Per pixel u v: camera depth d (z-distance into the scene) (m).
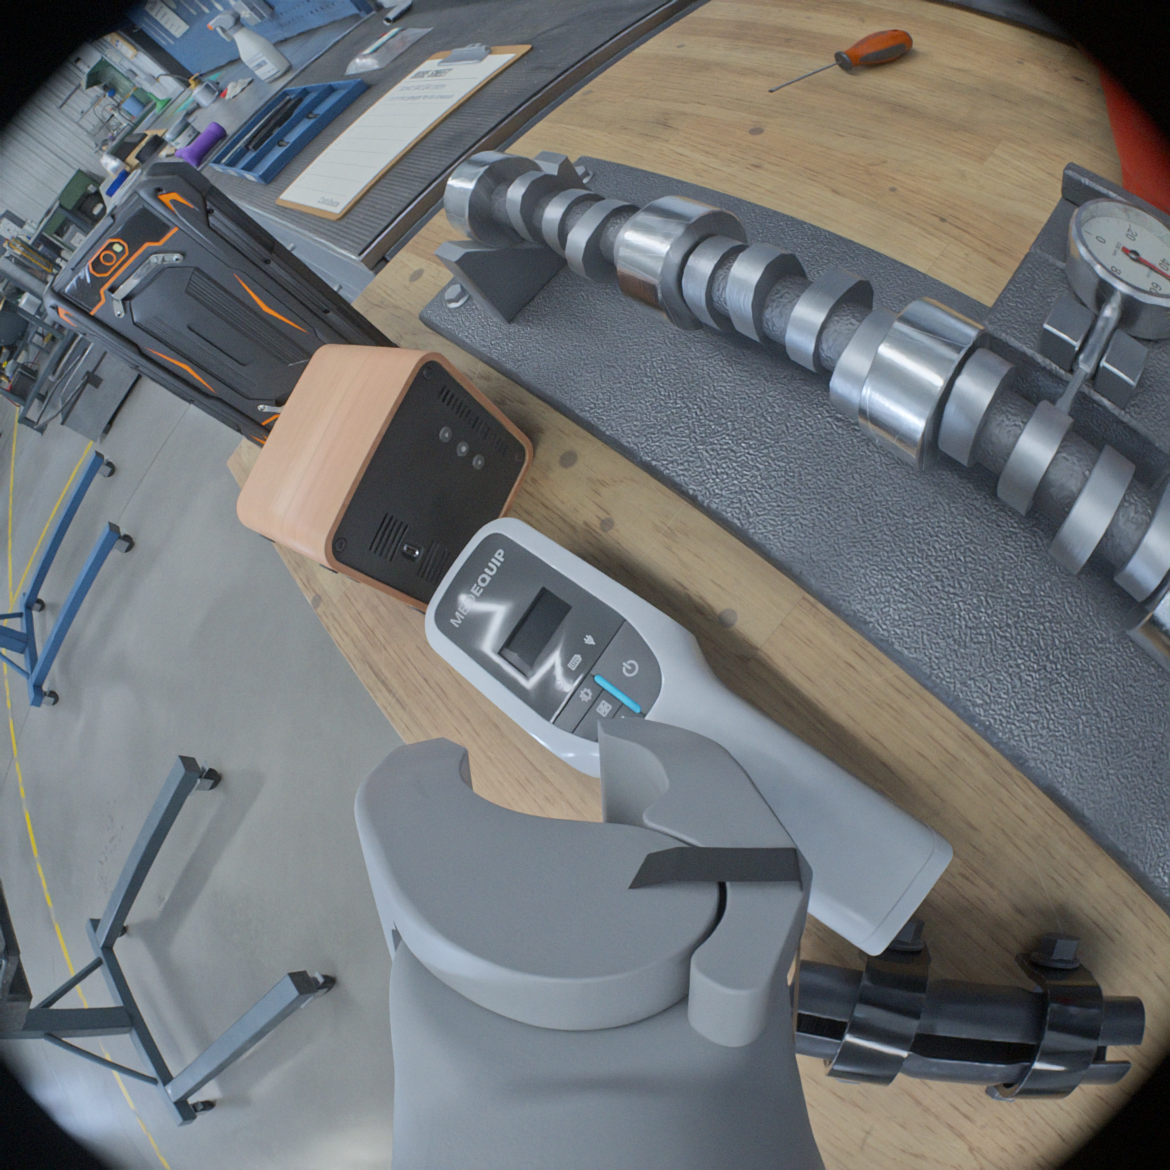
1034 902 0.189
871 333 0.185
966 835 0.210
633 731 0.169
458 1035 0.076
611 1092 0.063
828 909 0.176
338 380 0.275
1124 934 0.165
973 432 0.166
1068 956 0.160
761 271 0.200
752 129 0.360
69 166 5.352
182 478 2.223
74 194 5.340
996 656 0.211
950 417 0.170
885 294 0.270
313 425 0.273
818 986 0.174
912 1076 0.150
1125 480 0.138
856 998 0.163
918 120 0.309
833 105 0.340
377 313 0.450
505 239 0.320
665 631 0.230
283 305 0.313
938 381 0.164
